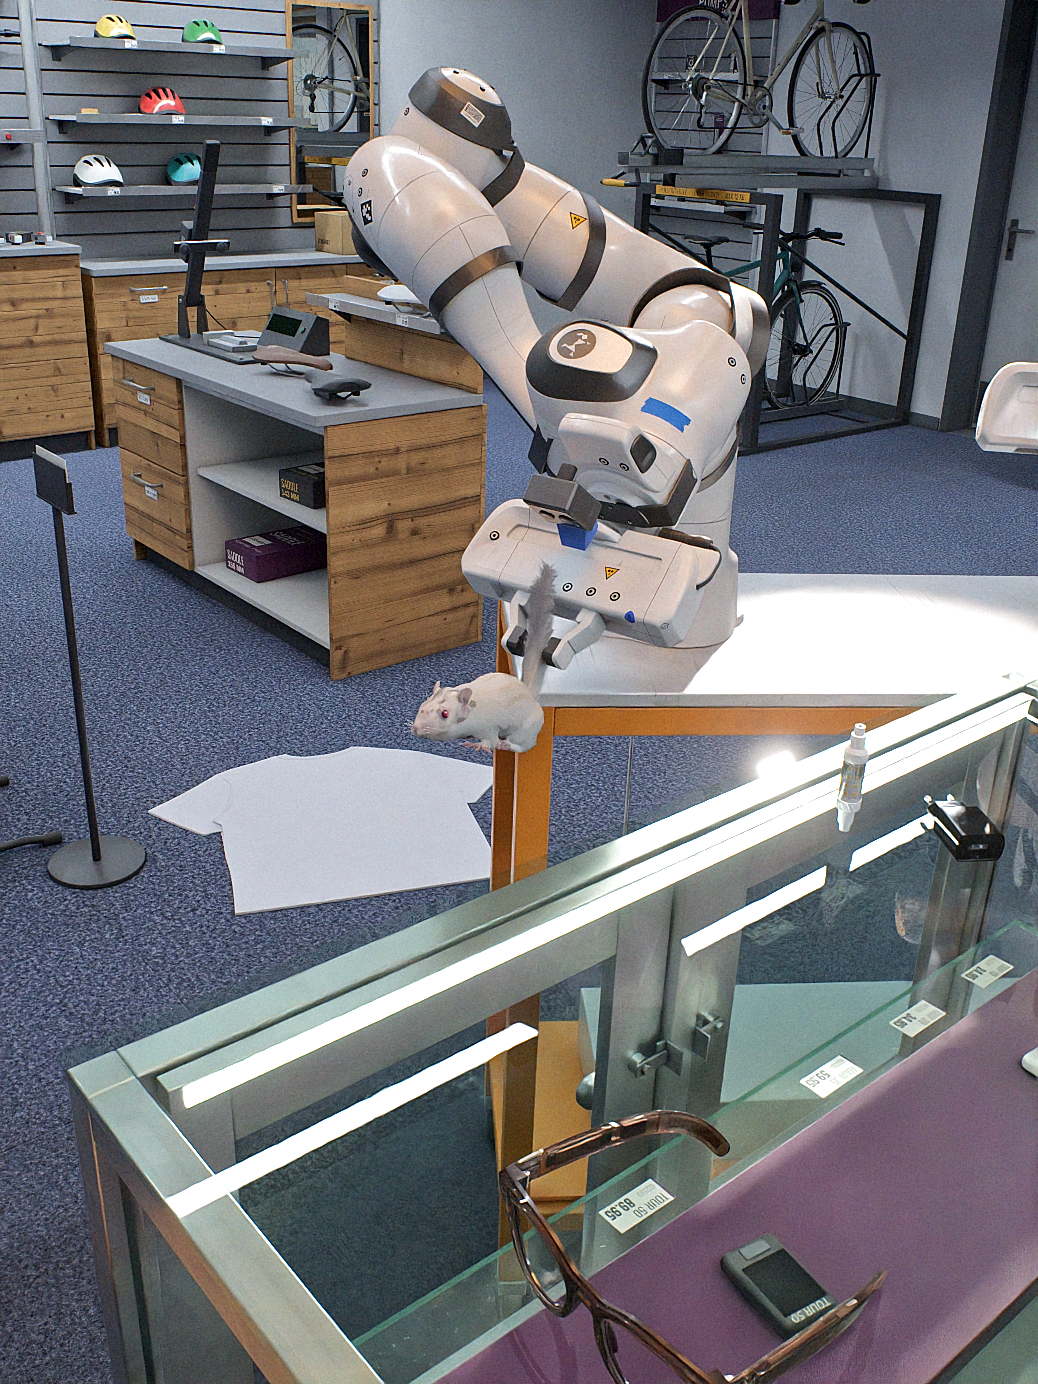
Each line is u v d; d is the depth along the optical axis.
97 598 4.157
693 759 3.258
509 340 1.210
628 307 1.398
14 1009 2.271
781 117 7.204
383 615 3.656
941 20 6.344
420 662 3.767
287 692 3.543
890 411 7.122
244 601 4.019
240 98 6.202
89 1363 1.632
